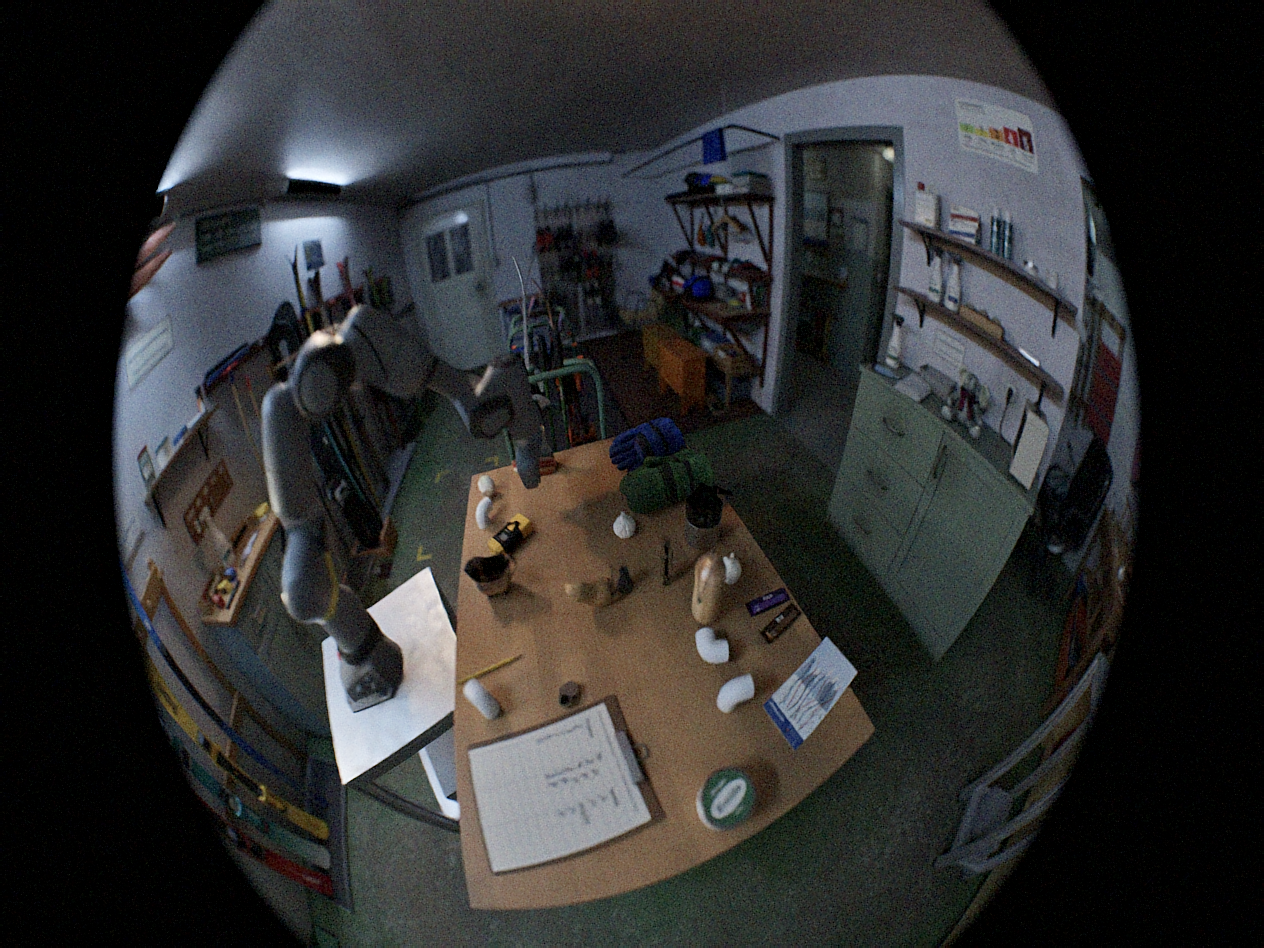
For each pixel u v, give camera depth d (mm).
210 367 529
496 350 4479
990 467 681
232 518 678
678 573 757
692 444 2566
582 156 3671
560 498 992
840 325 3348
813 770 379
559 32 941
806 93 1362
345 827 524
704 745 461
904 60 537
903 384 1127
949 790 464
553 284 4321
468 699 495
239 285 690
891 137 952
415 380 517
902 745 754
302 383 303
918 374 1178
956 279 851
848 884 426
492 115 1766
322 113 619
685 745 466
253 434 912
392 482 2396
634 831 357
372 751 425
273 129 390
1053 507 681
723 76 1470
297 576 336
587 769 441
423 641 669
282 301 1148
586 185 3880
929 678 910
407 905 387
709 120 2444
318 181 1224
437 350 4174
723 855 684
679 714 511
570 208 3966
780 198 2021
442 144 1957
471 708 518
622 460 1042
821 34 710
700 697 531
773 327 2544
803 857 592
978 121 375
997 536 652
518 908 240
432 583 811
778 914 445
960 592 840
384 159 1646
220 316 565
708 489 826
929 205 843
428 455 2763
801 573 1569
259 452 960
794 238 2059
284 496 330
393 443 2904
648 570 772
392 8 346
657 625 660
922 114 688
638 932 489
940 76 438
